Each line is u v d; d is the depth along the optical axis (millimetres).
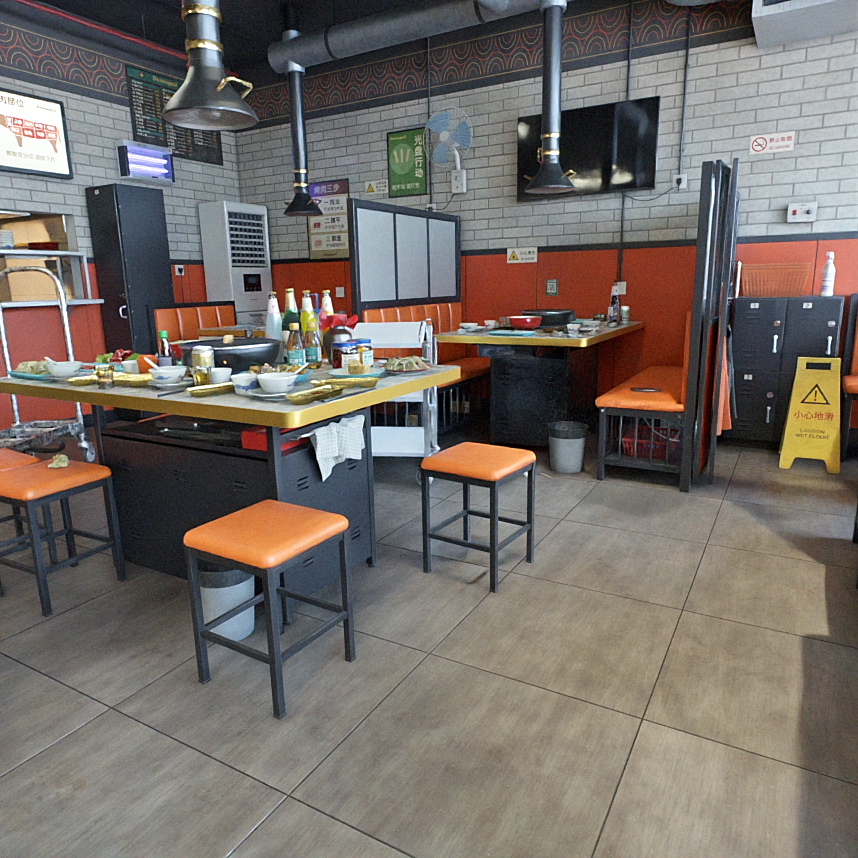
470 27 4692
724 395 3471
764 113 3902
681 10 4010
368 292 4065
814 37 3690
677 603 2108
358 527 2317
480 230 4972
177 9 4592
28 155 4378
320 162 5584
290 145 5710
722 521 2802
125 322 4871
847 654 1805
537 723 1552
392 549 2585
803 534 2643
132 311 4845
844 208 3799
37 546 2065
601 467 3388
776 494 3130
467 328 3808
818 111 3768
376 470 3679
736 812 1283
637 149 4233
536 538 2662
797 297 3666
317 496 2096
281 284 6082
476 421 4906
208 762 1449
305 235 5824
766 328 3761
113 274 4828
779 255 4012
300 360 2232
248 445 1996
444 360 4911
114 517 2306
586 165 4414
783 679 1700
